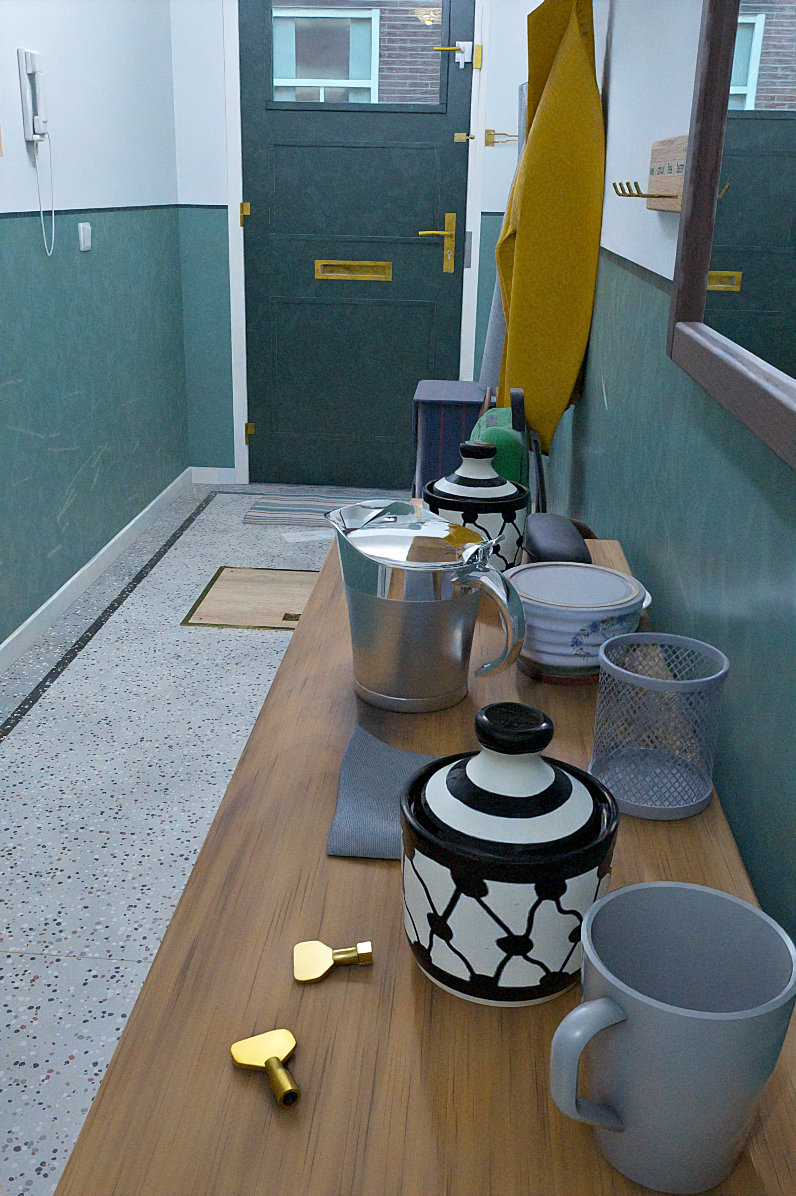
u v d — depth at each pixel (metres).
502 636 1.004
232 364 4.633
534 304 1.949
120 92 3.664
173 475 4.546
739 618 0.787
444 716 0.849
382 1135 0.473
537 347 1.966
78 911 1.977
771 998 0.451
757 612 0.740
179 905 0.621
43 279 3.090
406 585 0.803
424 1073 0.507
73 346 3.345
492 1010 0.547
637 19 1.496
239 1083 0.499
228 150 4.345
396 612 0.816
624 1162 0.449
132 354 3.925
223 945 0.589
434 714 0.852
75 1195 0.442
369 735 0.775
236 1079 0.501
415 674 0.839
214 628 3.245
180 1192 0.444
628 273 1.460
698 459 0.955
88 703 2.762
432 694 0.849
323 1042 0.524
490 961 0.532
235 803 0.724
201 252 4.480
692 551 0.962
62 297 3.238
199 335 4.596
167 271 4.315
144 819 2.266
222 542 4.023
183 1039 0.523
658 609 1.115
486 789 0.538
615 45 1.744
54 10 3.078
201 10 4.176
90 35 3.364
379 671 0.846
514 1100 0.493
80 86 3.302
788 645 0.666
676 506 1.046
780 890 0.659
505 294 2.004
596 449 1.733
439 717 0.848
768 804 0.693
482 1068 0.510
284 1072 0.492
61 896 2.017
